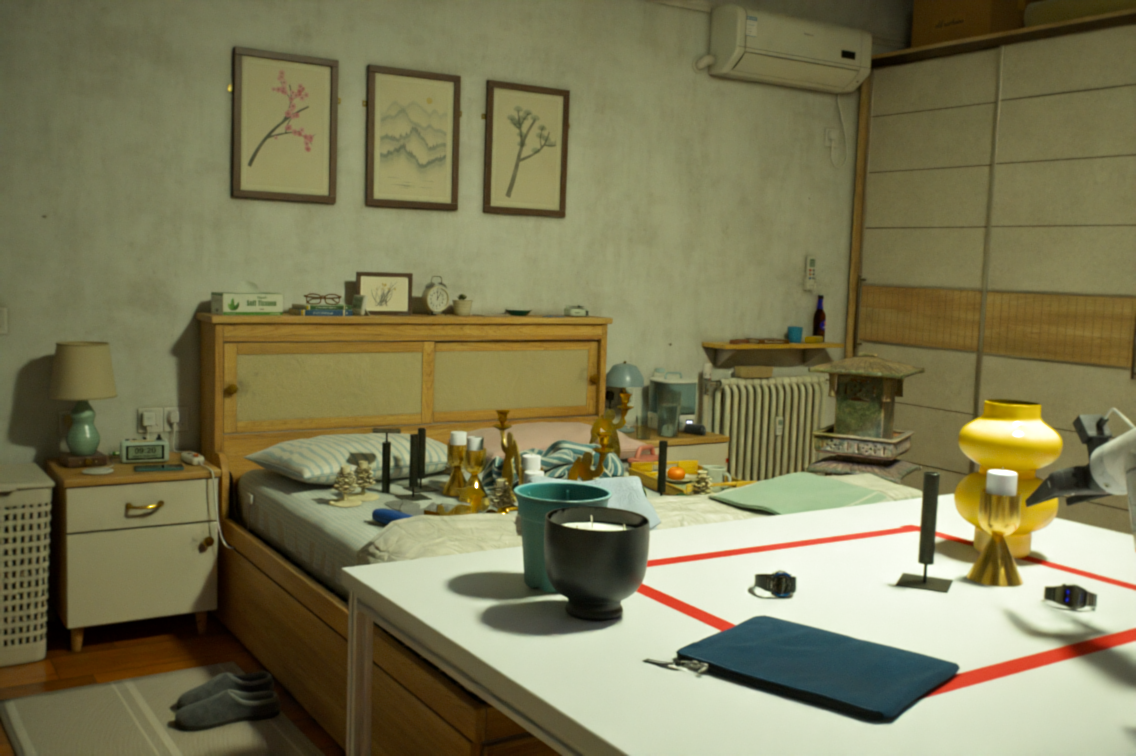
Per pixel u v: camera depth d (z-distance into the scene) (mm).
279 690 3326
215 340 3866
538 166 4682
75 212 3780
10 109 3648
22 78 3657
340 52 4203
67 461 3649
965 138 5118
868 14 5592
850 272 5664
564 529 1696
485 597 1834
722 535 2318
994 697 1475
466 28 4462
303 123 4145
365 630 1972
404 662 2574
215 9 3952
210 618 3955
